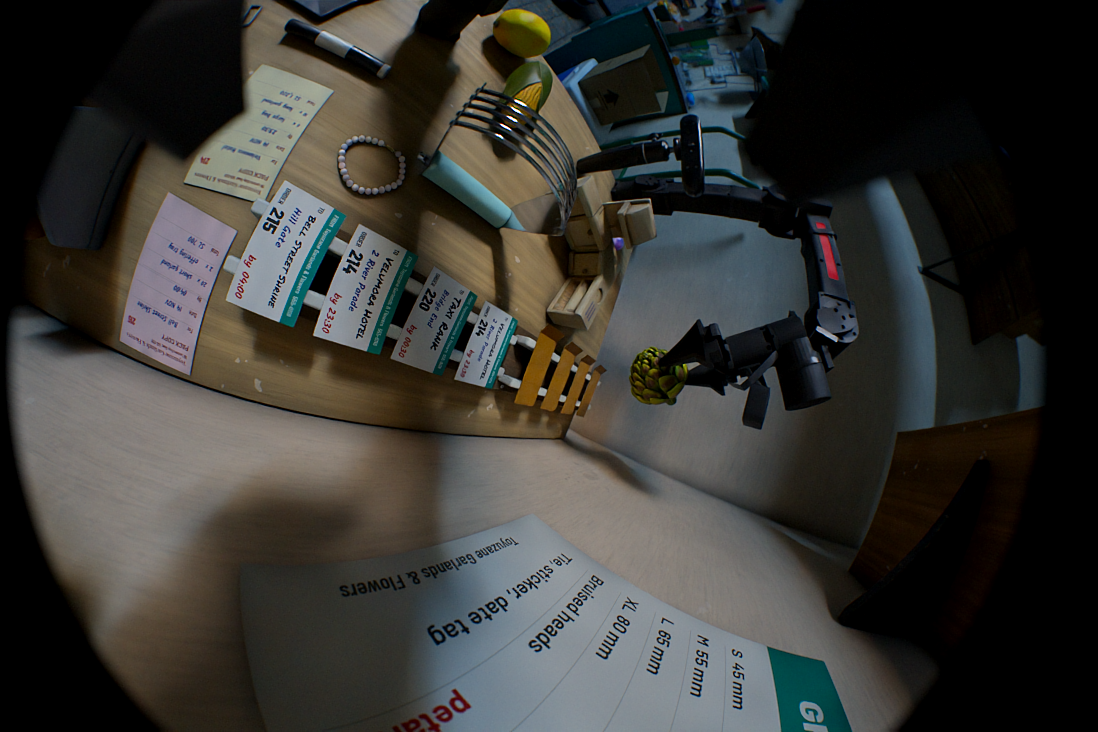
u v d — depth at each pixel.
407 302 0.213
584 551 0.160
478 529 0.149
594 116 0.785
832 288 0.146
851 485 0.207
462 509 0.165
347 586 0.058
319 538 0.076
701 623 0.077
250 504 0.061
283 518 0.070
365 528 0.101
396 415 0.243
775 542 0.213
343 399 0.195
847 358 0.292
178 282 0.054
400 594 0.069
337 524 0.092
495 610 0.080
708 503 0.385
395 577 0.077
